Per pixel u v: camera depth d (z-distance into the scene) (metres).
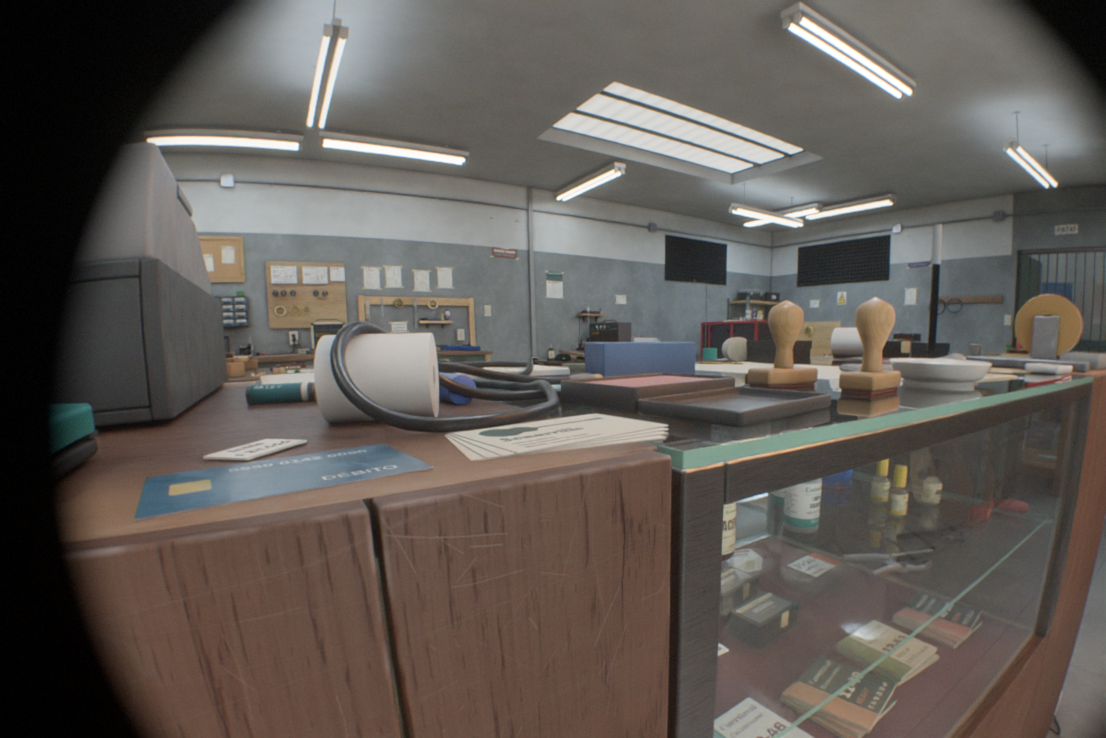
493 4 2.312
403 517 0.139
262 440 0.210
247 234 4.106
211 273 3.979
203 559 0.111
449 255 5.194
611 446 0.206
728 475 0.216
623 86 3.554
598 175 4.969
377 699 0.141
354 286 4.709
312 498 0.138
